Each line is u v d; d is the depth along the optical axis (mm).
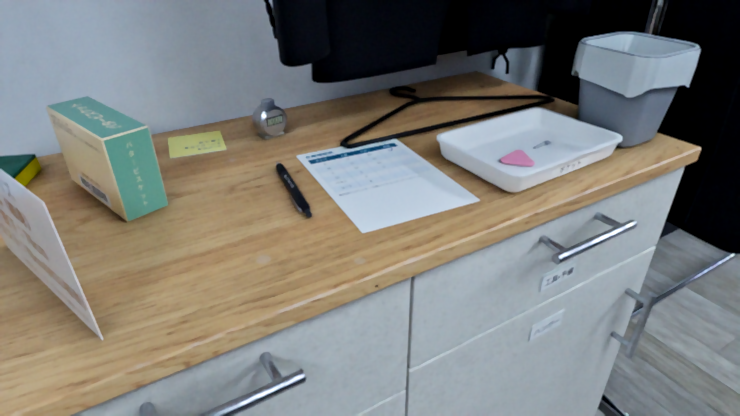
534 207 561
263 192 597
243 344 413
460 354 629
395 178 624
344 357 510
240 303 427
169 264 475
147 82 734
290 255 486
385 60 686
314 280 453
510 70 1117
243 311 418
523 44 826
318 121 800
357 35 653
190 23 728
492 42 803
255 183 617
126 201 529
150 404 401
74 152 570
